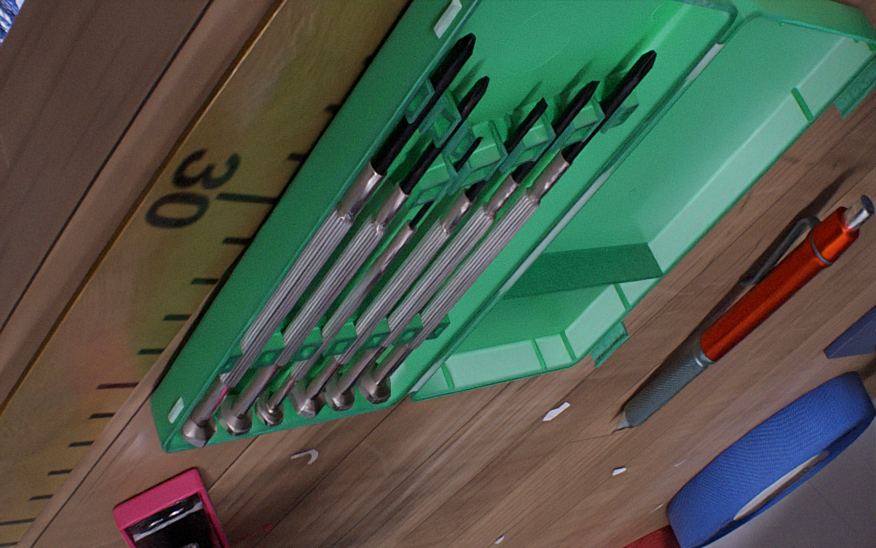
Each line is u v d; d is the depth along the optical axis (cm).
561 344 31.6
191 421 22.5
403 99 16.7
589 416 41.6
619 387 40.5
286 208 18.9
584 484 50.6
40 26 18.1
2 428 20.7
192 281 20.1
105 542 28.2
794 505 83.9
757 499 65.9
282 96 17.2
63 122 17.6
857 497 80.7
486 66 18.8
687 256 32.9
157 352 21.4
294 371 23.2
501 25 18.1
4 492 22.8
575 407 39.6
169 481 26.8
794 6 21.8
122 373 21.4
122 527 26.3
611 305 30.6
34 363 19.5
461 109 18.4
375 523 38.7
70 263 18.0
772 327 45.4
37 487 23.4
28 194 18.2
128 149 16.7
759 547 85.7
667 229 29.2
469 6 15.7
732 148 27.4
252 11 15.6
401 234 20.8
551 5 18.4
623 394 41.5
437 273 22.8
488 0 17.4
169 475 26.8
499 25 18.1
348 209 18.9
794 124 26.4
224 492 29.4
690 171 27.1
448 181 19.8
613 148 21.9
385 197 20.6
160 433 22.1
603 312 30.8
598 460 48.1
